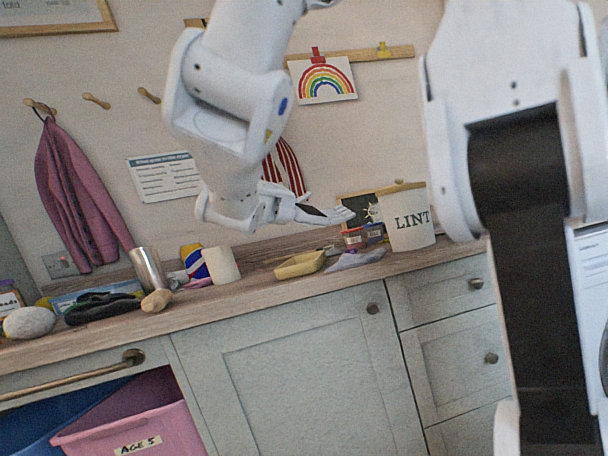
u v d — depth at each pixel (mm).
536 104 384
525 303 429
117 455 709
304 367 767
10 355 595
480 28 389
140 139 1086
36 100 1002
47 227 1050
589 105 352
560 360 433
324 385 786
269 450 771
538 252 412
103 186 1054
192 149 481
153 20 1053
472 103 402
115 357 658
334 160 1262
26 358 602
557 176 376
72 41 1006
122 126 1068
